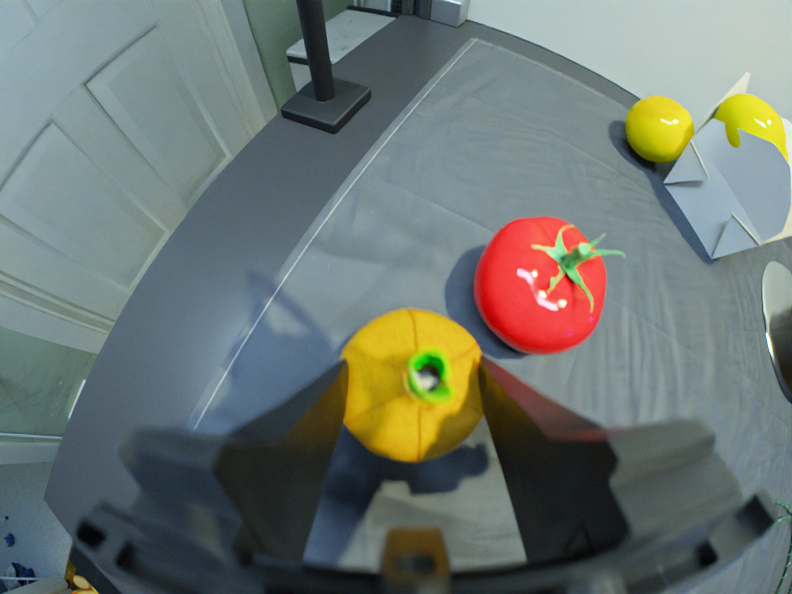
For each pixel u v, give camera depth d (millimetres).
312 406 87
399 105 257
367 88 249
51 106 368
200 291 198
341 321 192
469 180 228
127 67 495
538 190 227
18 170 363
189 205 954
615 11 217
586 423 67
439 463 165
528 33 304
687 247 216
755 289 204
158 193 800
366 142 241
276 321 191
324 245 209
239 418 171
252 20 660
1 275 377
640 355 185
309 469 83
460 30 313
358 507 156
